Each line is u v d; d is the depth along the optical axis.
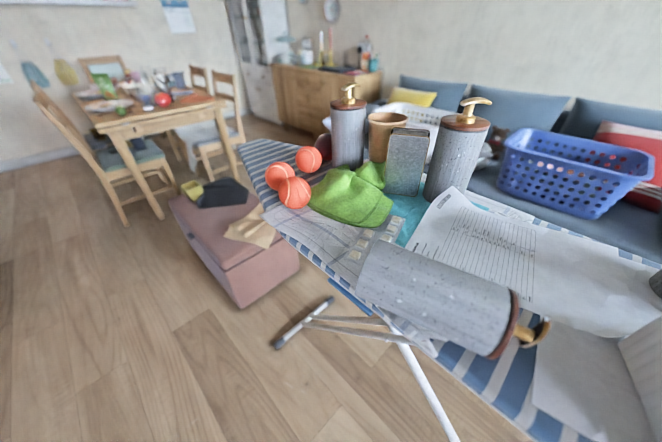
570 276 0.371
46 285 1.478
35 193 2.283
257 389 1.049
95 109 1.613
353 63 2.686
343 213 0.482
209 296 1.407
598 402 0.250
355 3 2.377
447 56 2.040
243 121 3.867
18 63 2.398
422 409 0.990
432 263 0.286
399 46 2.271
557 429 0.235
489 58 1.856
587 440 0.228
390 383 1.062
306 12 2.816
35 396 1.038
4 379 1.089
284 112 3.280
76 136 1.750
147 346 1.193
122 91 2.114
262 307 1.350
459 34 1.918
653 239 1.114
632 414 0.242
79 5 2.496
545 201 1.287
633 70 1.424
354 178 0.534
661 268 0.383
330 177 0.560
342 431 0.939
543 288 0.355
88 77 2.565
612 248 0.412
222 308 1.348
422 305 0.267
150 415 0.984
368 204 0.499
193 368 1.116
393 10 2.170
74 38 2.565
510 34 1.717
